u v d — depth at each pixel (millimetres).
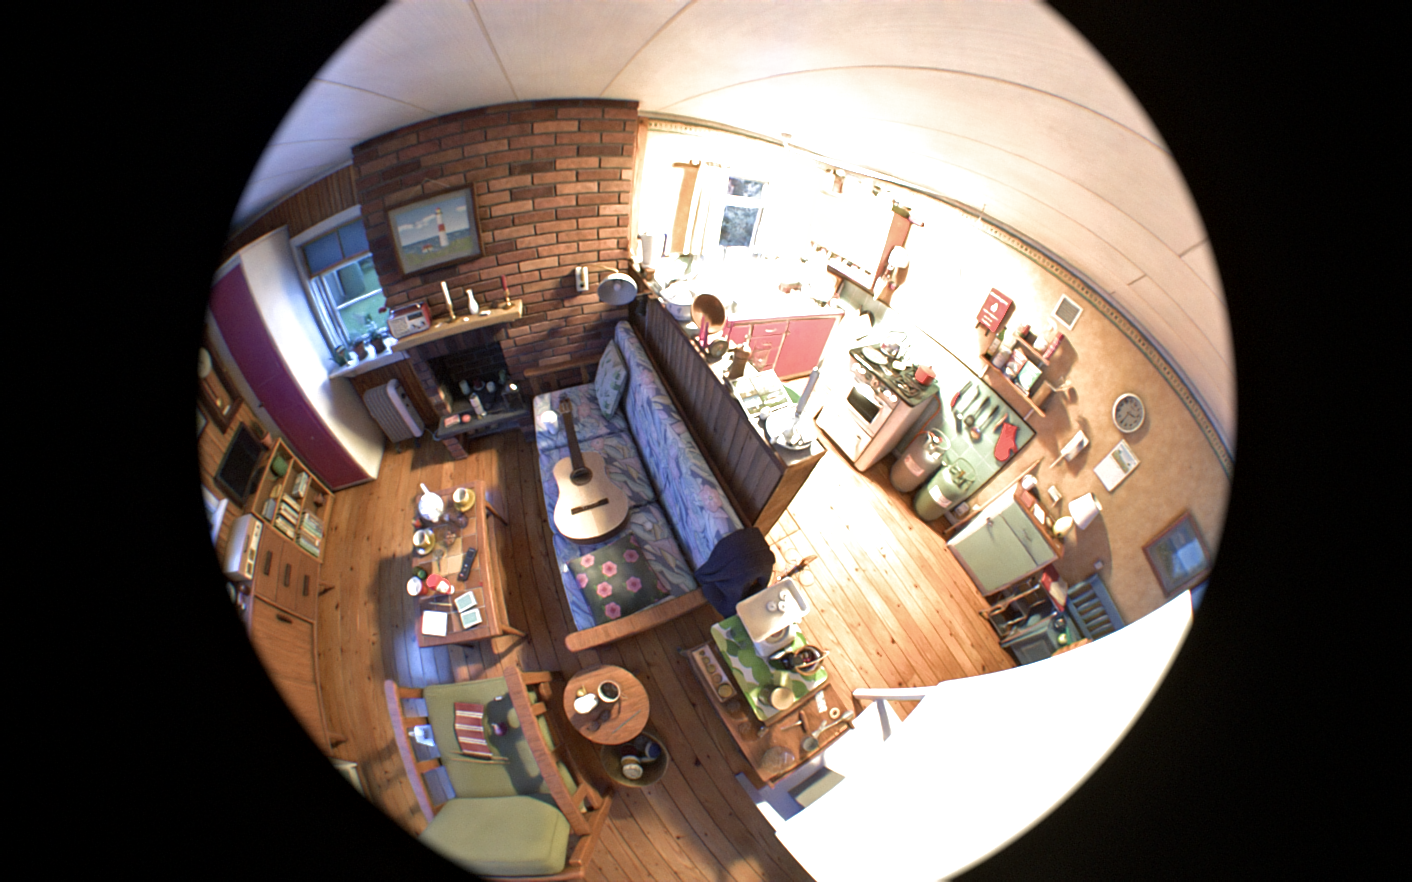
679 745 894
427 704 487
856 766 691
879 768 436
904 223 1780
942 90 303
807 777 673
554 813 306
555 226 1328
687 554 1321
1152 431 531
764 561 942
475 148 811
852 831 221
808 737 663
